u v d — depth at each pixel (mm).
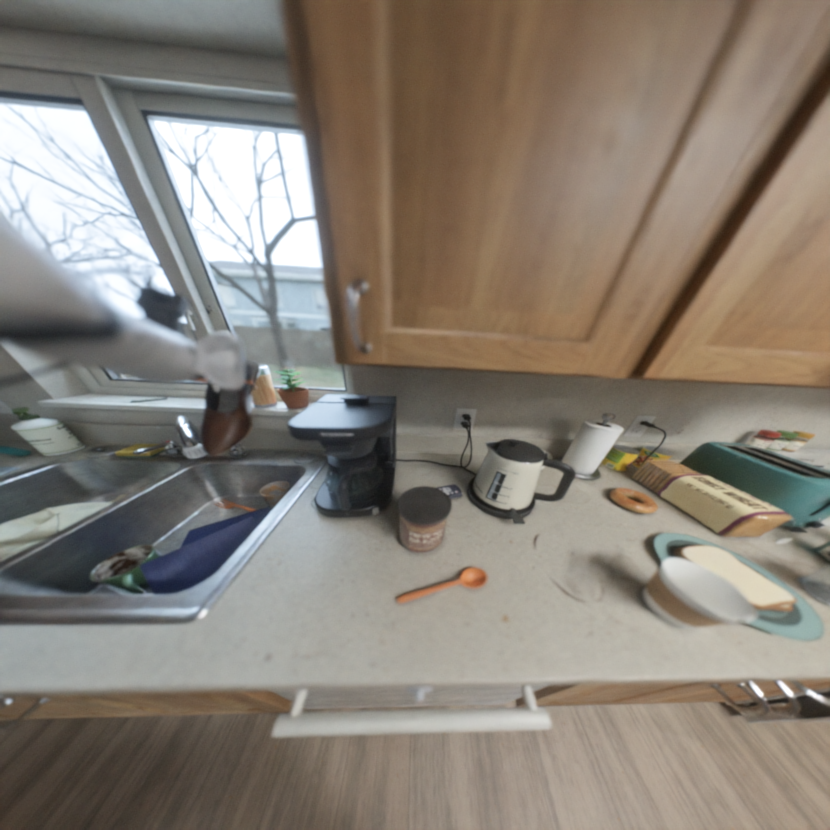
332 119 202
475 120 205
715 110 203
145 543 552
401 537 437
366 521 501
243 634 304
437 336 310
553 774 601
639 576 413
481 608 349
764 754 650
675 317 311
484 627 326
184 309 258
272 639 301
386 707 695
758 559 461
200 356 245
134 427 735
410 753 620
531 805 559
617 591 385
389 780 581
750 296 294
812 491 489
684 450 840
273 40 383
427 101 198
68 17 369
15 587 373
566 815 549
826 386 367
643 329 329
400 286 281
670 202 237
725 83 195
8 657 272
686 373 348
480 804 557
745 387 716
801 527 543
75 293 117
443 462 762
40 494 608
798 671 298
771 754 650
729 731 686
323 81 191
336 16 174
